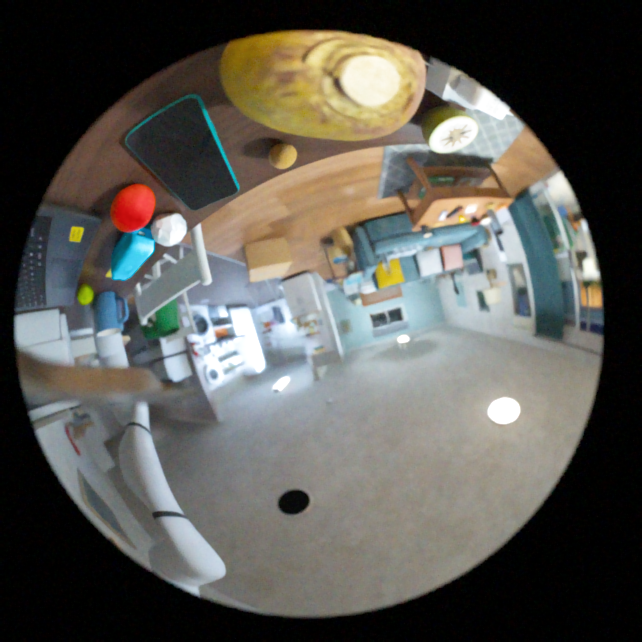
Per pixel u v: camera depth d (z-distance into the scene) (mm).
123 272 160
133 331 2477
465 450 828
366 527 583
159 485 128
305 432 2040
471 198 640
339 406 2485
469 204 726
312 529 660
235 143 104
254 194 949
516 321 1683
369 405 2240
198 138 74
